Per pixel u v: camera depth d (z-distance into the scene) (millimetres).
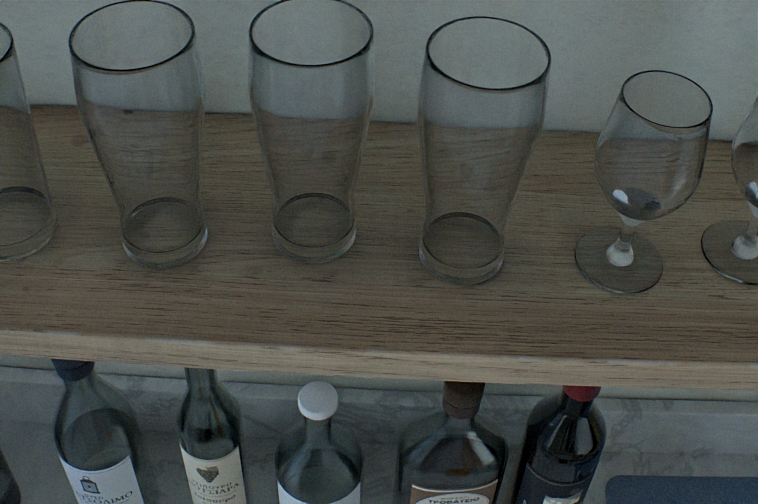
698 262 639
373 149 707
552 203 675
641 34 678
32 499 938
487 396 975
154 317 579
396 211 660
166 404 971
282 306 592
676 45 683
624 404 975
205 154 693
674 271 632
